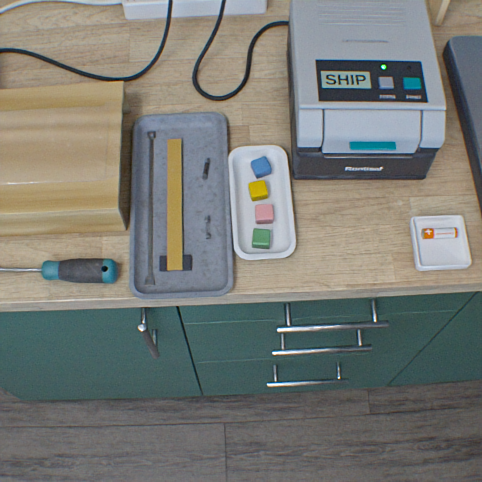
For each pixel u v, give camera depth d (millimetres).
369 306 1036
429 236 906
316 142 857
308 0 906
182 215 934
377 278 899
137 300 896
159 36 1060
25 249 916
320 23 888
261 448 1679
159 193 947
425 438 1685
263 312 1037
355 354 1318
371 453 1672
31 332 1088
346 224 930
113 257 911
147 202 942
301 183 955
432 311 1081
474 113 946
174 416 1711
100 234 925
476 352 1368
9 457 1665
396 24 888
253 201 942
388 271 903
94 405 1721
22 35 1066
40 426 1699
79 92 934
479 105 952
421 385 1739
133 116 1000
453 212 937
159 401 1726
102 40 1059
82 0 1079
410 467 1656
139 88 1020
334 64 860
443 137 849
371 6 901
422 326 1158
